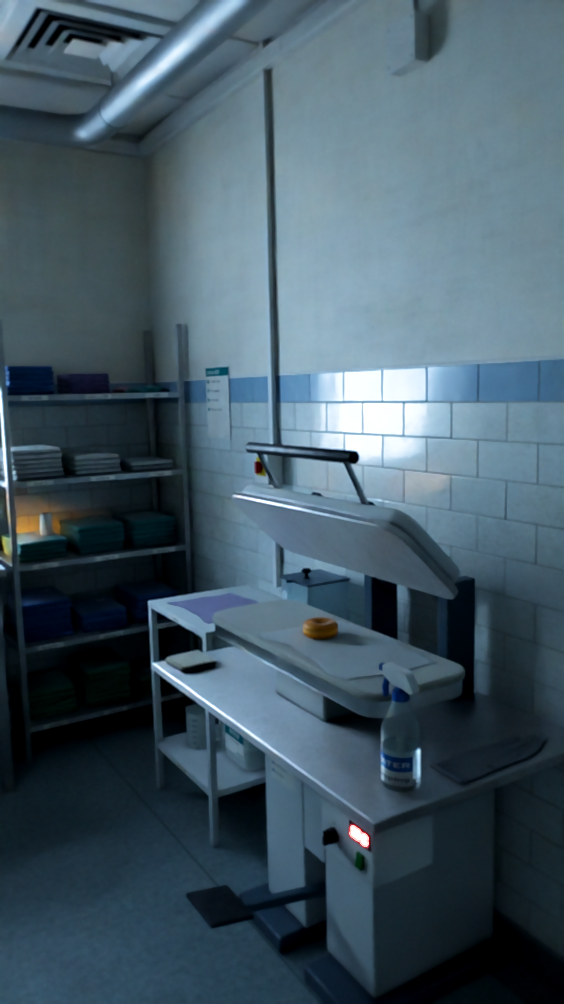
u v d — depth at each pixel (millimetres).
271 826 2338
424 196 2182
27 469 3329
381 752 1638
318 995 2029
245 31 2694
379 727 1932
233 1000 2032
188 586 3698
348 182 2463
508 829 2126
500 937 2187
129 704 3608
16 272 3542
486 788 1658
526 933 2099
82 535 3467
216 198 3205
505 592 2059
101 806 3009
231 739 2910
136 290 3837
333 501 1921
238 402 3205
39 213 3567
